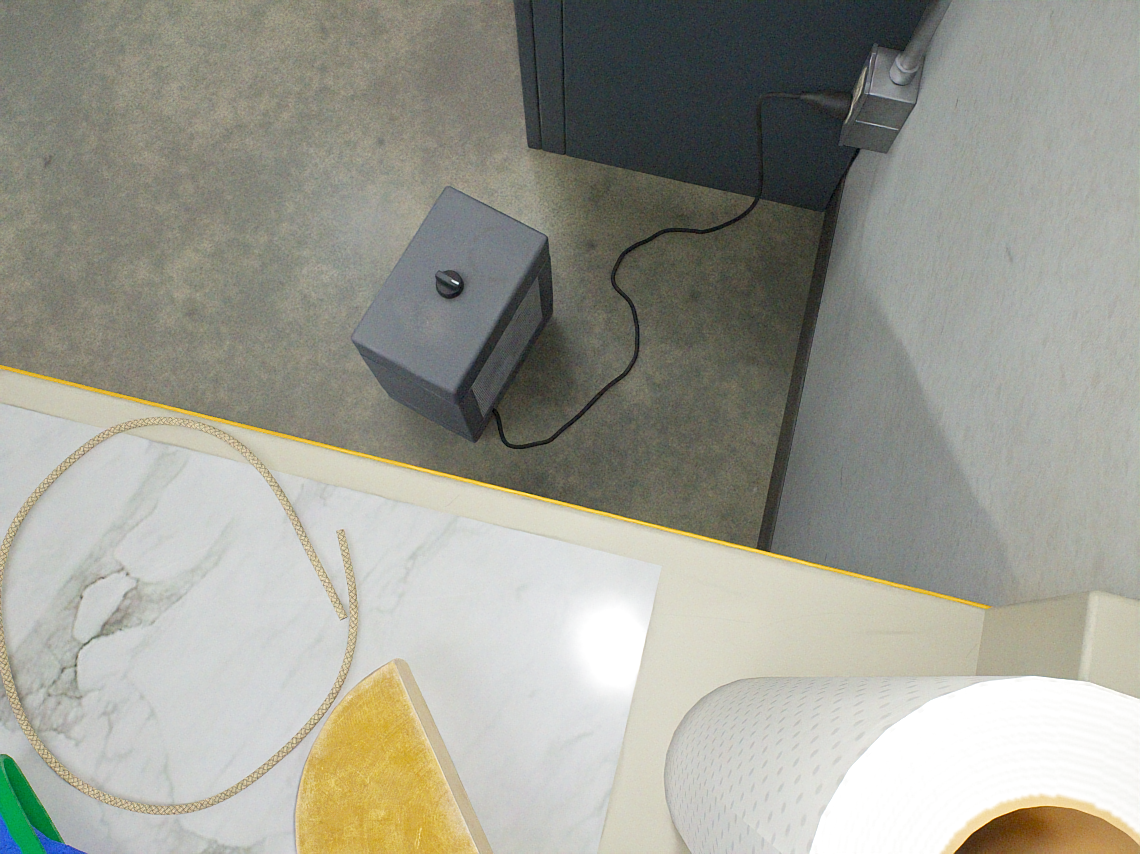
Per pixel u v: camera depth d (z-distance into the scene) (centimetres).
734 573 46.2
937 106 91.7
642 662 45.3
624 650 45.3
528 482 138.7
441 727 44.6
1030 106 64.6
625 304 144.6
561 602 45.8
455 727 44.6
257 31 155.4
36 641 45.6
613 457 139.4
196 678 45.1
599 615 45.6
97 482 47.3
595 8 115.3
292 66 154.0
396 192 149.0
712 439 139.9
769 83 120.8
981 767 17.6
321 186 149.3
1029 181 61.4
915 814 17.4
